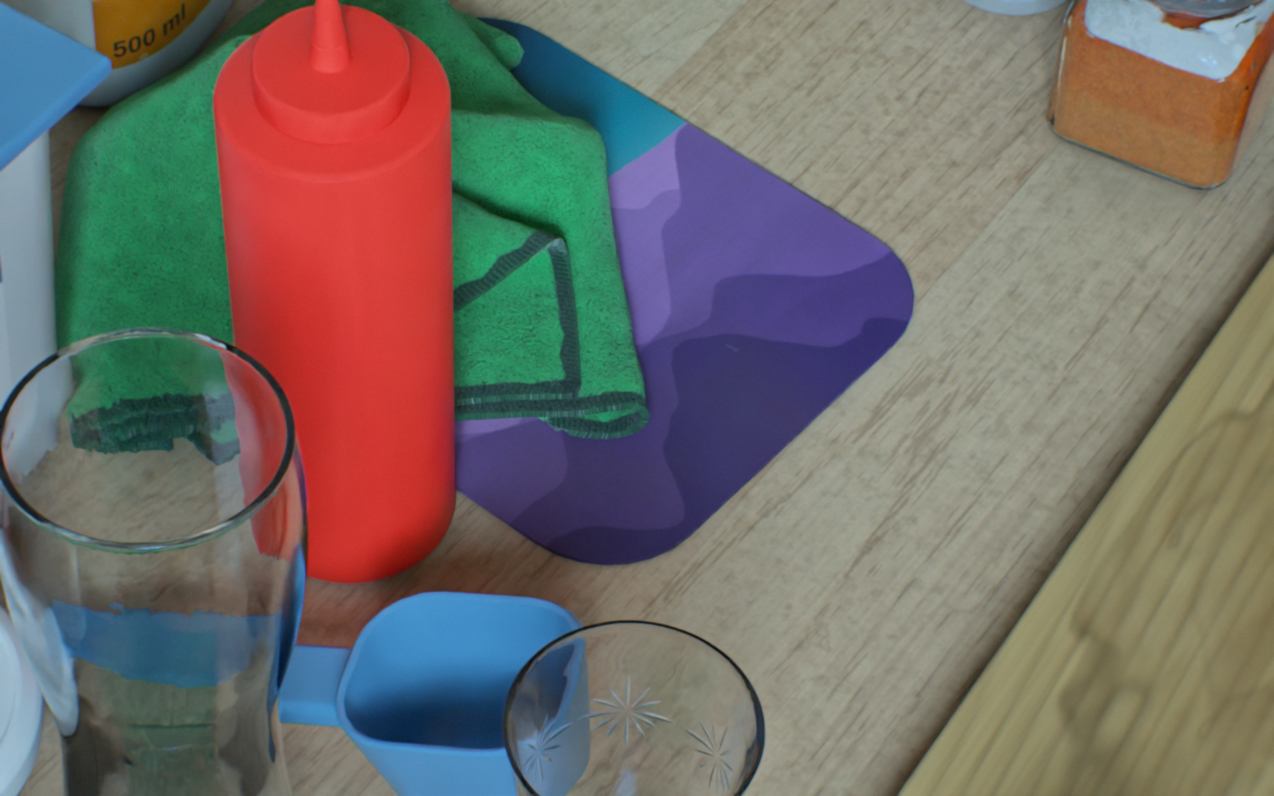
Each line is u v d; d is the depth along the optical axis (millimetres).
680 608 900
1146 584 891
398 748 814
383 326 820
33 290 863
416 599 847
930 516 926
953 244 994
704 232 989
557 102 1021
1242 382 940
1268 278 967
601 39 1043
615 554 909
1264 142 1029
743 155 1013
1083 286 986
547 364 934
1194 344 973
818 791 864
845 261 985
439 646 855
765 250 986
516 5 1051
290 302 812
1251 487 915
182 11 1001
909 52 1047
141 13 985
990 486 934
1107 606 886
